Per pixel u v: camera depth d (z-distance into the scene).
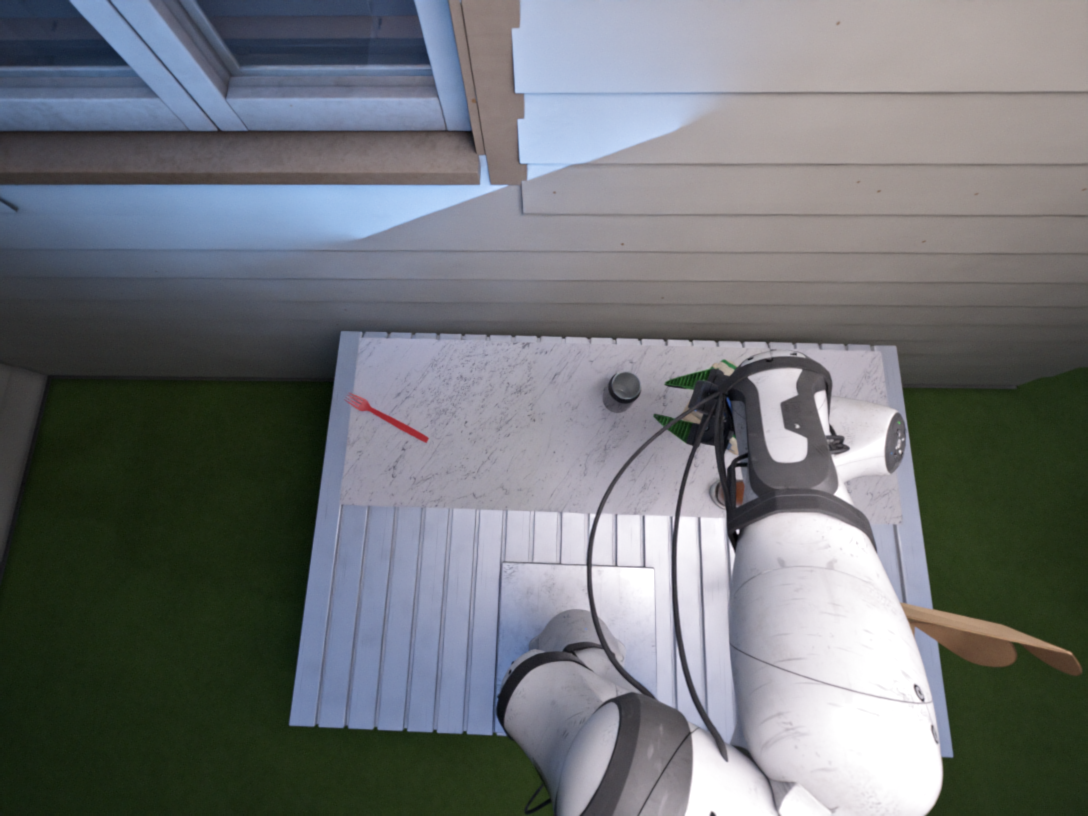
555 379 1.010
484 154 0.657
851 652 0.247
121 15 0.514
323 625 0.913
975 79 0.524
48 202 0.779
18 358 1.637
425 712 0.877
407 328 1.296
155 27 0.522
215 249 0.914
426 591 0.923
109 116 0.644
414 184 0.677
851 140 0.615
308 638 0.909
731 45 0.494
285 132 0.671
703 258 0.916
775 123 0.593
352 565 0.936
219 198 0.763
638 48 0.498
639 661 0.874
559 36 0.488
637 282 1.019
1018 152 0.629
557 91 0.547
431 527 0.950
